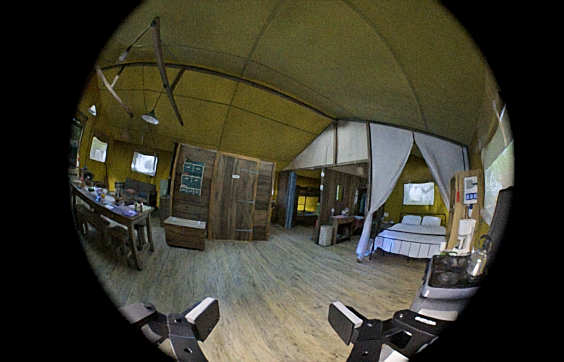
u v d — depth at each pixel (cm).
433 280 24.6
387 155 218.2
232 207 286.3
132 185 252.1
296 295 126.7
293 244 317.5
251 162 319.4
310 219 539.3
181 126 291.4
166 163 355.1
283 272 183.8
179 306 53.6
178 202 226.1
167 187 338.3
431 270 32.8
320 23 63.3
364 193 456.8
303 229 469.9
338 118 350.5
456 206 63.9
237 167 300.9
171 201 213.8
